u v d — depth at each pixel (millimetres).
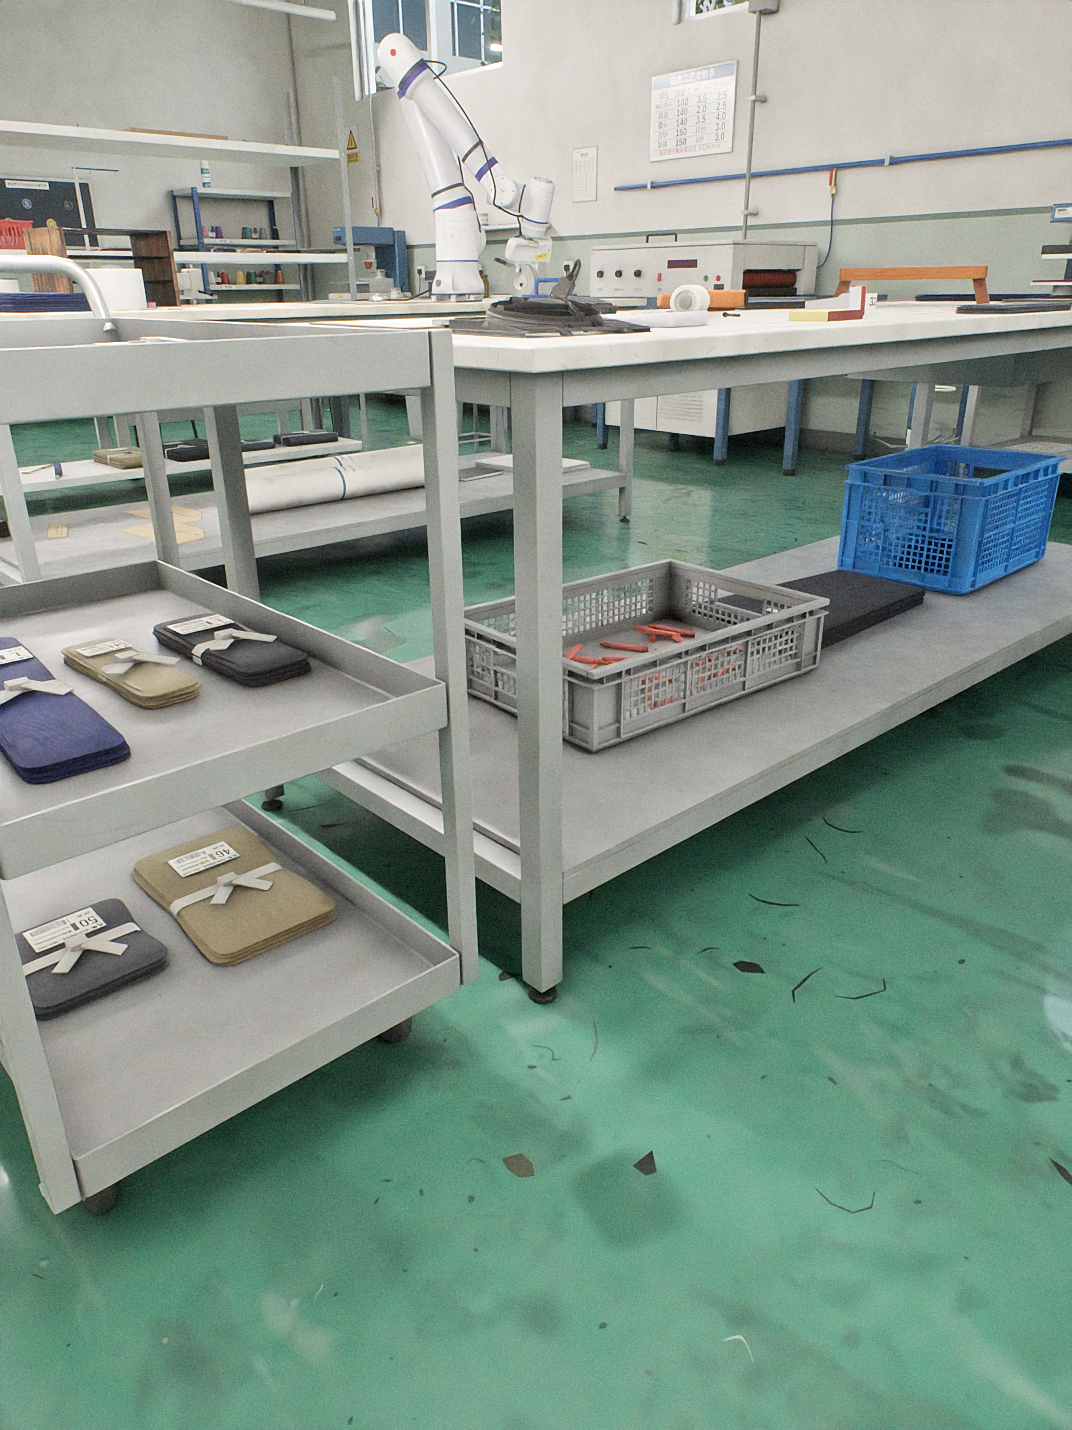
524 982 1427
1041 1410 884
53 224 7675
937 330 1513
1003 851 1740
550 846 1288
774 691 1894
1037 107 4593
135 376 758
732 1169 1124
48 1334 958
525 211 3874
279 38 8418
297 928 1304
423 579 3390
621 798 1507
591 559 3610
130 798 853
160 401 776
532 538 1123
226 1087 1013
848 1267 1012
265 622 1328
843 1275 1004
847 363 1424
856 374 2782
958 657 2052
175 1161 1143
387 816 1550
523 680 1205
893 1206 1077
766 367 1304
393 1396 900
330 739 976
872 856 1729
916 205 5098
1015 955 1473
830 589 2381
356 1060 1288
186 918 1321
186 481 5151
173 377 777
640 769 1596
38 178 7524
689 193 6048
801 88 5371
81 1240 1051
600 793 1523
